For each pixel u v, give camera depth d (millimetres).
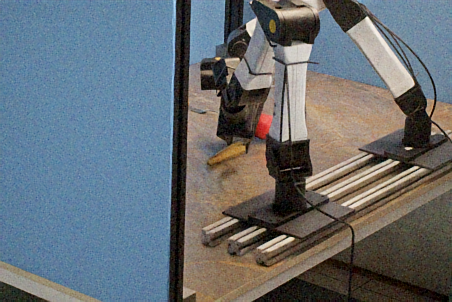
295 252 2608
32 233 2450
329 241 2683
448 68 3543
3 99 2416
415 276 4499
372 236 4569
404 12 3588
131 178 2261
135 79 2203
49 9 2291
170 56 2145
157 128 2198
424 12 3550
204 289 2437
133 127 2231
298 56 2613
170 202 2223
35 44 2332
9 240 2495
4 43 2381
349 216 2759
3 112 2424
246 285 2468
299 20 2591
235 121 2924
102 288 2367
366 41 3008
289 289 3934
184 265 2533
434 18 3535
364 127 3353
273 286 2566
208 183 2947
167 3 2123
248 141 2994
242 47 3000
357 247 4618
